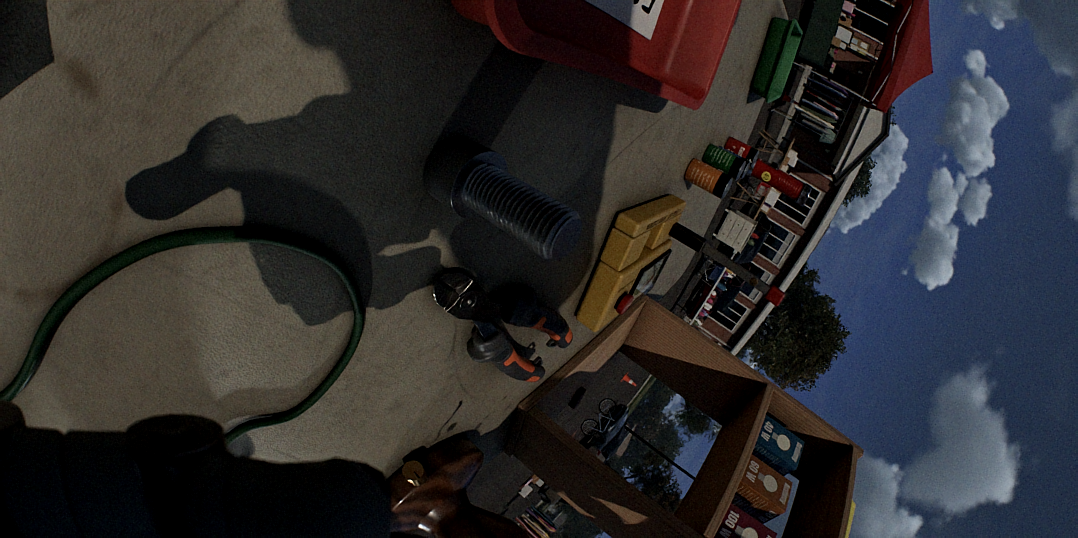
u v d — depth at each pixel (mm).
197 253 79
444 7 100
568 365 492
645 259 377
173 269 74
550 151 197
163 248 66
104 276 51
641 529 365
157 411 80
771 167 645
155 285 70
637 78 145
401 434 245
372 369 180
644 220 319
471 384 291
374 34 89
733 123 529
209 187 74
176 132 58
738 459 400
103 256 51
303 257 115
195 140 64
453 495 301
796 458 438
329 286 131
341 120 99
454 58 117
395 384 205
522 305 237
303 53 77
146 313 69
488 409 360
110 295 56
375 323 164
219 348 99
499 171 132
